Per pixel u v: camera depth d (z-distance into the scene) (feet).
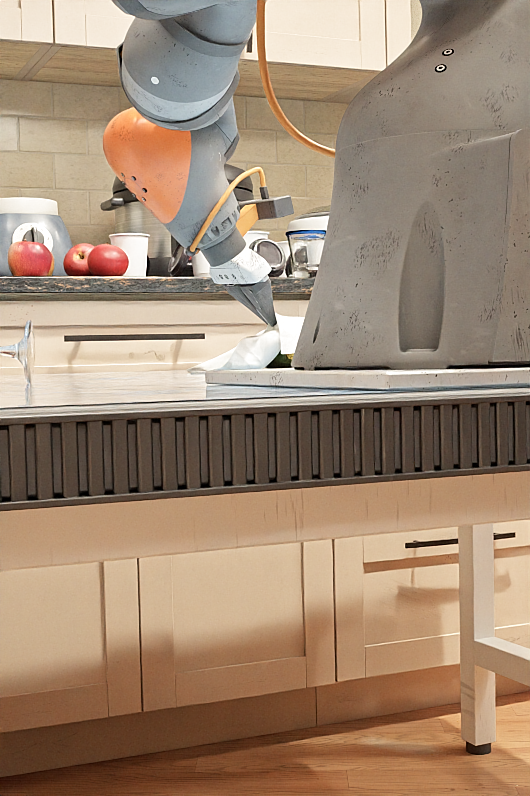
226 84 4.452
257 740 7.621
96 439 1.838
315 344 2.663
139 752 7.375
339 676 7.578
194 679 7.177
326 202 9.636
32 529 1.932
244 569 7.316
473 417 2.146
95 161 8.850
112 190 8.177
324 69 8.508
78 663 6.907
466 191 2.482
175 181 4.978
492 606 7.237
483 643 7.097
